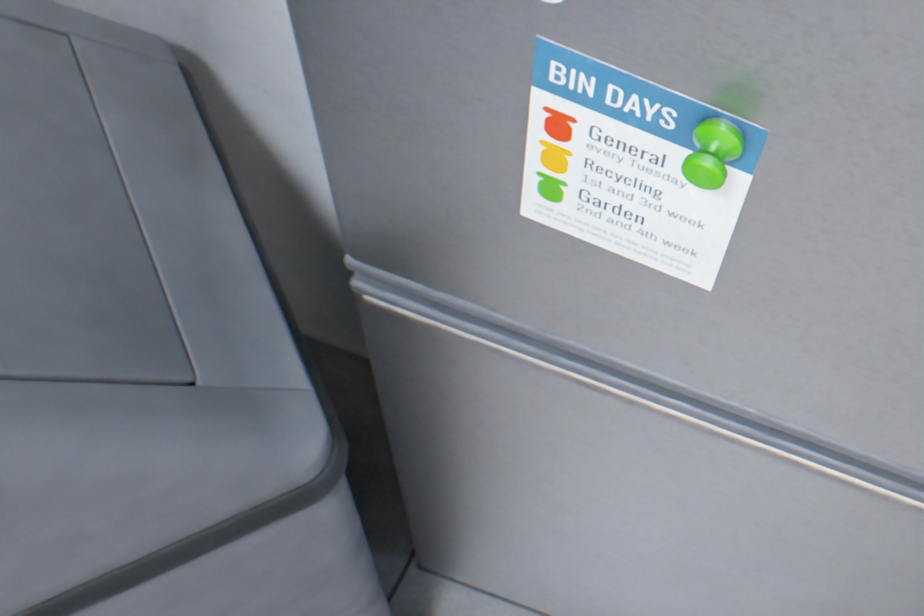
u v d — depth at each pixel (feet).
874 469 2.498
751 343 2.188
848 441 2.379
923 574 2.792
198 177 2.546
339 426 2.478
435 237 2.225
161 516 2.166
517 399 2.692
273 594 2.721
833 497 2.605
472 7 1.683
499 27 1.700
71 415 1.913
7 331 1.921
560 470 2.950
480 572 3.838
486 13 1.684
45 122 2.295
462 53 1.771
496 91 1.819
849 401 2.250
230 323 2.334
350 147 2.067
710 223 1.920
